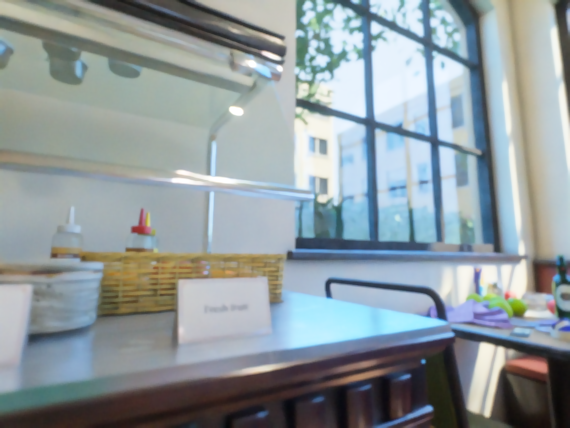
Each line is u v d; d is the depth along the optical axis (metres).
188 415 0.253
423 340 0.357
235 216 1.017
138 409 0.220
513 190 1.903
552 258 1.876
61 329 0.304
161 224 0.905
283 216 1.104
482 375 1.535
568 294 1.125
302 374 0.284
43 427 0.194
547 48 1.987
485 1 2.081
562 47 2.005
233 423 0.272
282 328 0.349
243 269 0.500
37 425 0.188
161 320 0.384
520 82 2.100
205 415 0.261
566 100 1.956
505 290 1.726
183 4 0.998
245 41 1.093
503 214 1.936
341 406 0.339
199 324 0.298
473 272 1.447
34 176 0.776
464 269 1.570
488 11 2.113
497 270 1.712
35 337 0.299
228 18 1.078
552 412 1.071
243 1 1.134
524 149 2.036
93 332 0.323
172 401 0.231
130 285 0.449
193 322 0.296
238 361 0.254
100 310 0.405
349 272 1.215
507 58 2.079
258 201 1.064
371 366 0.330
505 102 1.991
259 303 0.332
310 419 0.307
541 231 1.933
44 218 0.775
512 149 1.959
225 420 0.279
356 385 0.347
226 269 0.489
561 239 1.848
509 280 1.758
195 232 0.949
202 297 0.309
